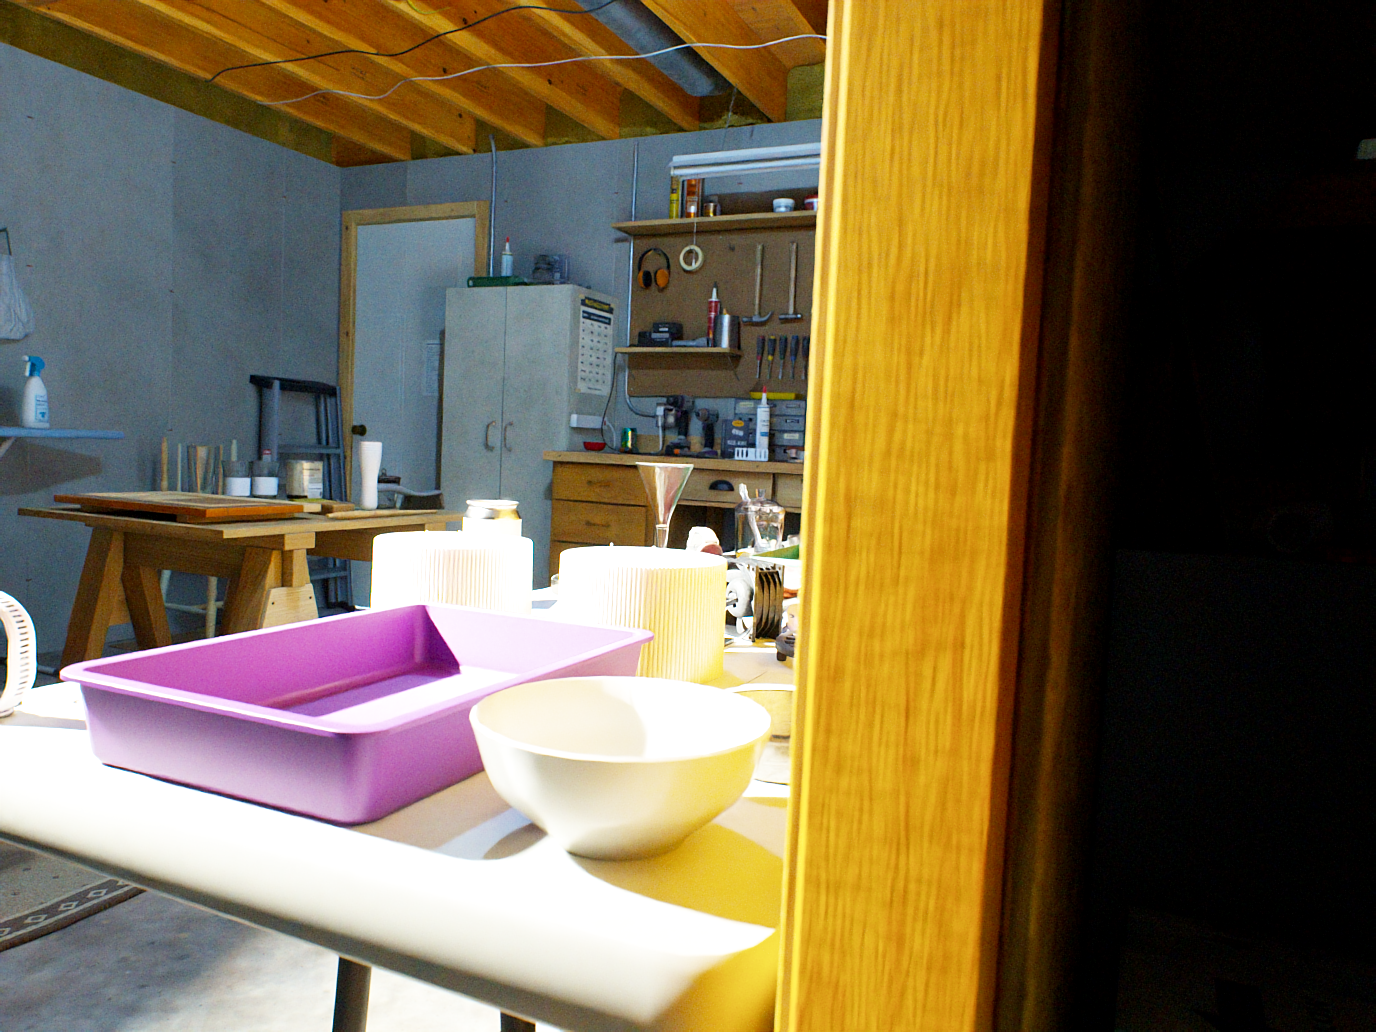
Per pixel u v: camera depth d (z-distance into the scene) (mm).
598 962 395
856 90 317
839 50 341
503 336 4295
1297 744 674
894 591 318
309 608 2358
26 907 1887
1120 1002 577
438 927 429
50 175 3863
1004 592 304
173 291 4373
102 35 3591
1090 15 307
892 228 314
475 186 4841
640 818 438
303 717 493
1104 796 728
